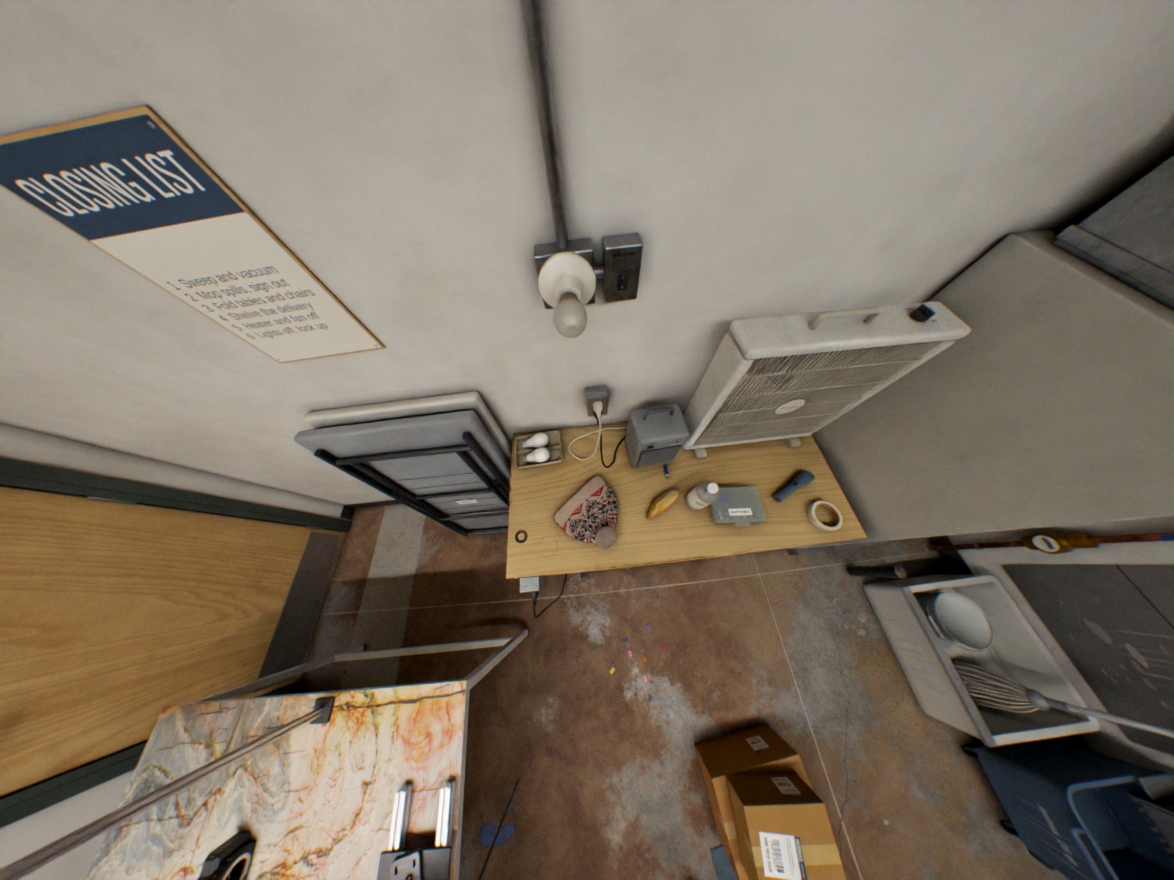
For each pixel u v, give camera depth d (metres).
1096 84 0.323
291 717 0.756
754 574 1.541
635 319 0.631
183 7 0.230
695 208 0.431
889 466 0.762
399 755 0.705
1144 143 0.381
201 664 1.060
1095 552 0.997
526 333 0.639
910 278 0.581
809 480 0.874
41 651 0.738
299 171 0.342
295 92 0.283
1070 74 0.314
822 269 0.547
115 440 0.858
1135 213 0.384
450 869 0.601
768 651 1.363
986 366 0.545
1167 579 0.857
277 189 0.355
